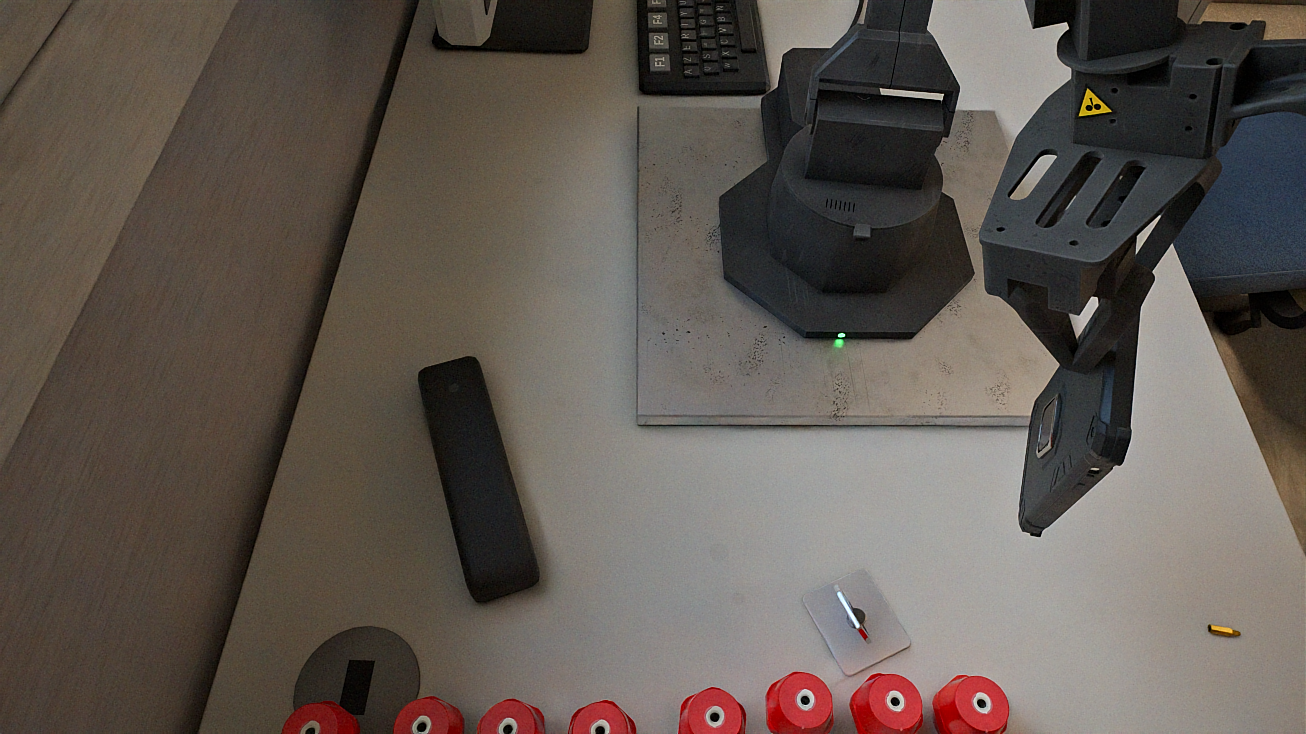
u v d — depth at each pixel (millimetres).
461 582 571
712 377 651
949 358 667
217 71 549
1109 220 307
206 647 557
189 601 534
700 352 664
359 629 550
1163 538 601
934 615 566
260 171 612
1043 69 896
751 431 642
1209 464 635
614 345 683
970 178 781
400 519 595
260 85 608
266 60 617
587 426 641
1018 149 326
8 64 333
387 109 836
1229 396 670
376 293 707
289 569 573
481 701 529
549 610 562
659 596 569
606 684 537
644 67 860
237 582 596
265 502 636
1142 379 677
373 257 729
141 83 415
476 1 687
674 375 652
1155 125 295
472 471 575
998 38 924
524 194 775
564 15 909
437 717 481
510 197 773
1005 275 301
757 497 611
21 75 343
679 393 643
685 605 566
